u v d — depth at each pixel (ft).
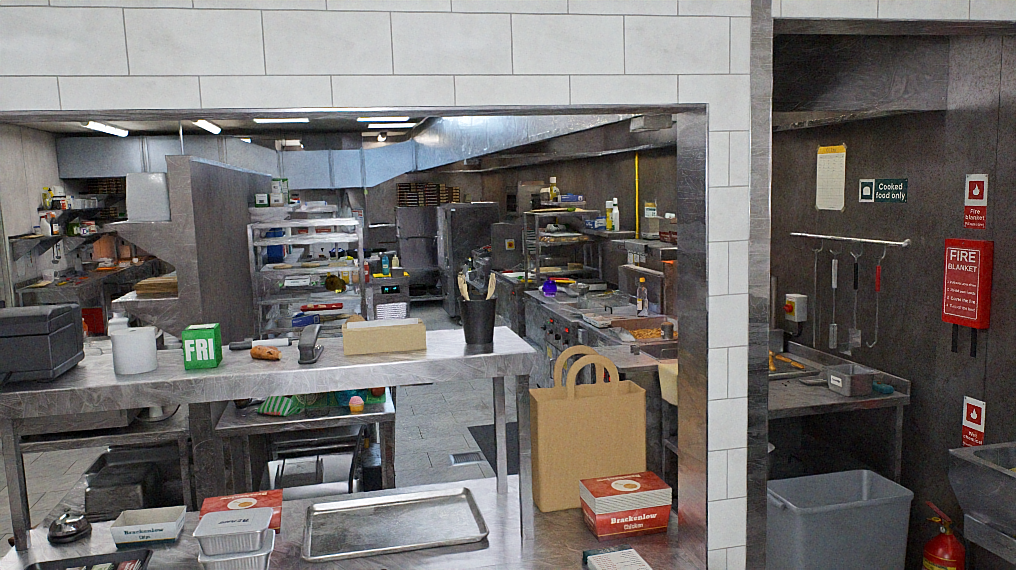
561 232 22.645
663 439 12.708
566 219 25.926
